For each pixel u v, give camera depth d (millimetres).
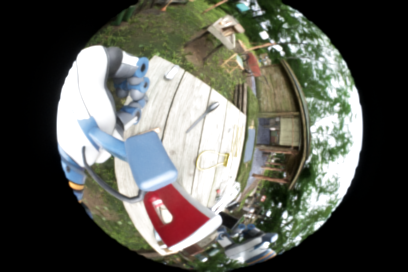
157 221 79
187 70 1060
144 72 60
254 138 2150
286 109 2600
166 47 746
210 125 367
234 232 82
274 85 3060
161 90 215
